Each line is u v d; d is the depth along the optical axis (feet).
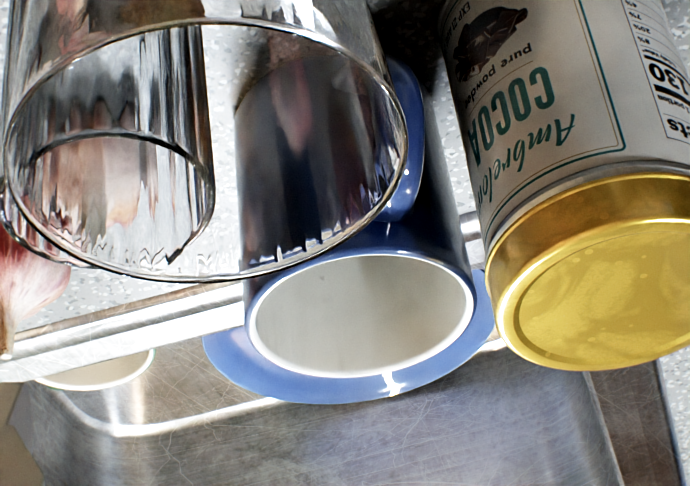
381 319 1.761
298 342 1.720
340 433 3.249
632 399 2.491
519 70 1.515
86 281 2.048
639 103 1.454
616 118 1.438
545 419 3.118
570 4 1.539
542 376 3.161
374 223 1.548
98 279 2.047
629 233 1.367
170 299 2.089
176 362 3.159
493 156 1.502
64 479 3.167
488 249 1.482
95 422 3.328
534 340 1.509
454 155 1.911
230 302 2.109
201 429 3.355
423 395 3.239
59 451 3.175
